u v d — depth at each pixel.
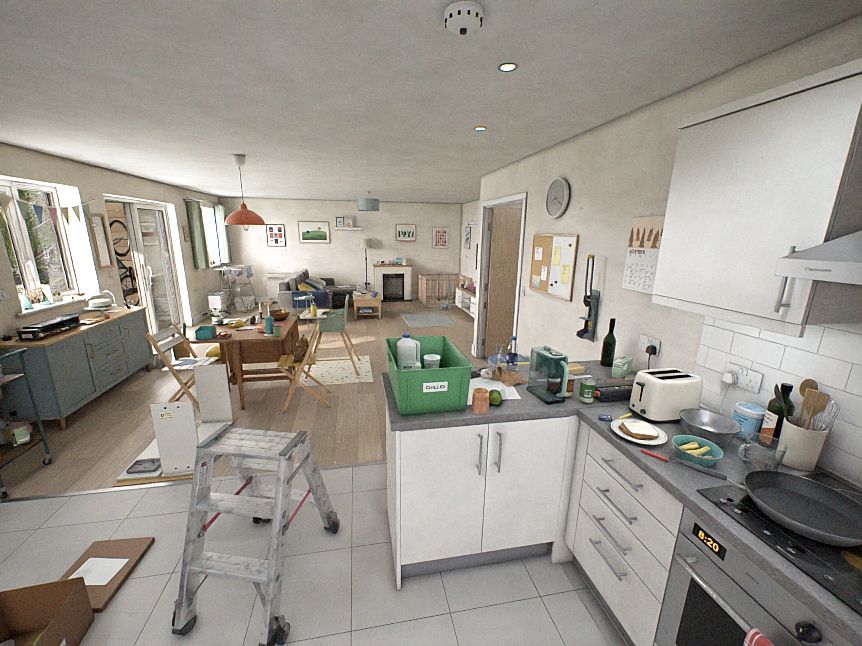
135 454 2.855
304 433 1.746
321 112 2.223
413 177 4.853
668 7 1.153
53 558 1.951
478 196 7.320
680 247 1.494
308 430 3.228
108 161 3.959
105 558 1.924
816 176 1.048
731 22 1.230
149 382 4.191
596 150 2.474
